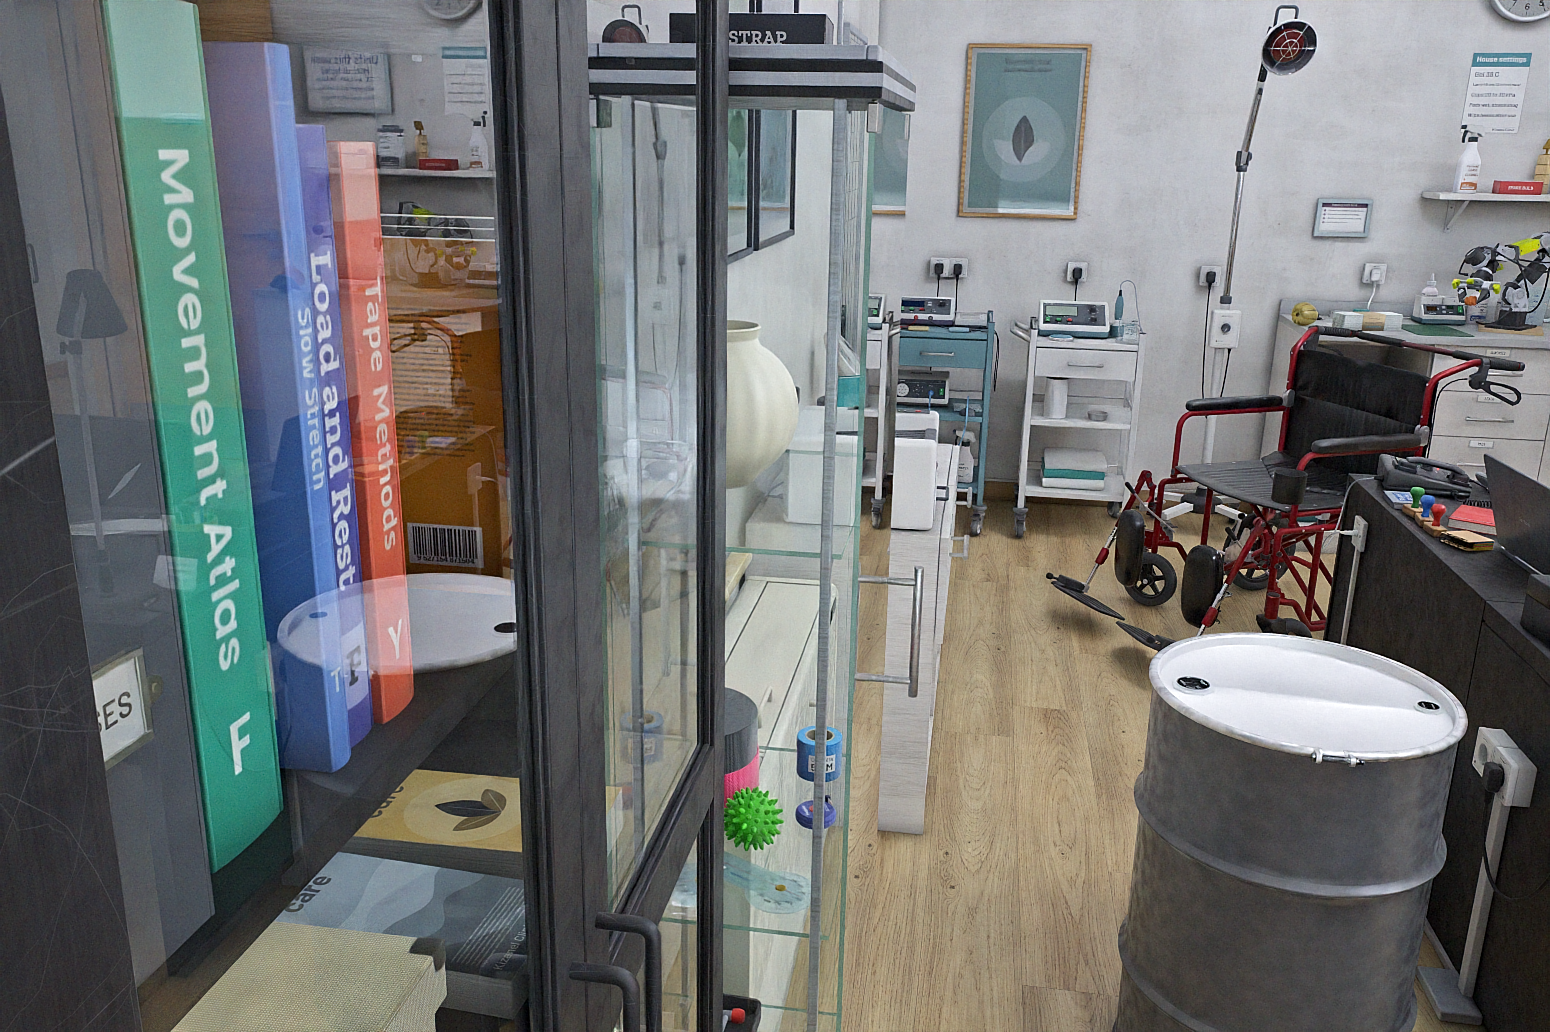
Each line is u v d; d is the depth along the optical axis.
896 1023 2.337
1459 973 2.485
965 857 2.882
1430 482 3.188
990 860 2.872
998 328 5.570
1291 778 1.851
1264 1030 1.970
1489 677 2.426
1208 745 1.924
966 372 5.647
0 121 0.264
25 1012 0.288
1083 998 2.416
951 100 5.338
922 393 5.312
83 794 0.302
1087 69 5.203
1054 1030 2.328
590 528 0.687
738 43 1.060
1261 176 5.226
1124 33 5.160
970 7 5.226
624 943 0.819
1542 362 4.742
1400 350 5.155
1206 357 5.462
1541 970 2.149
